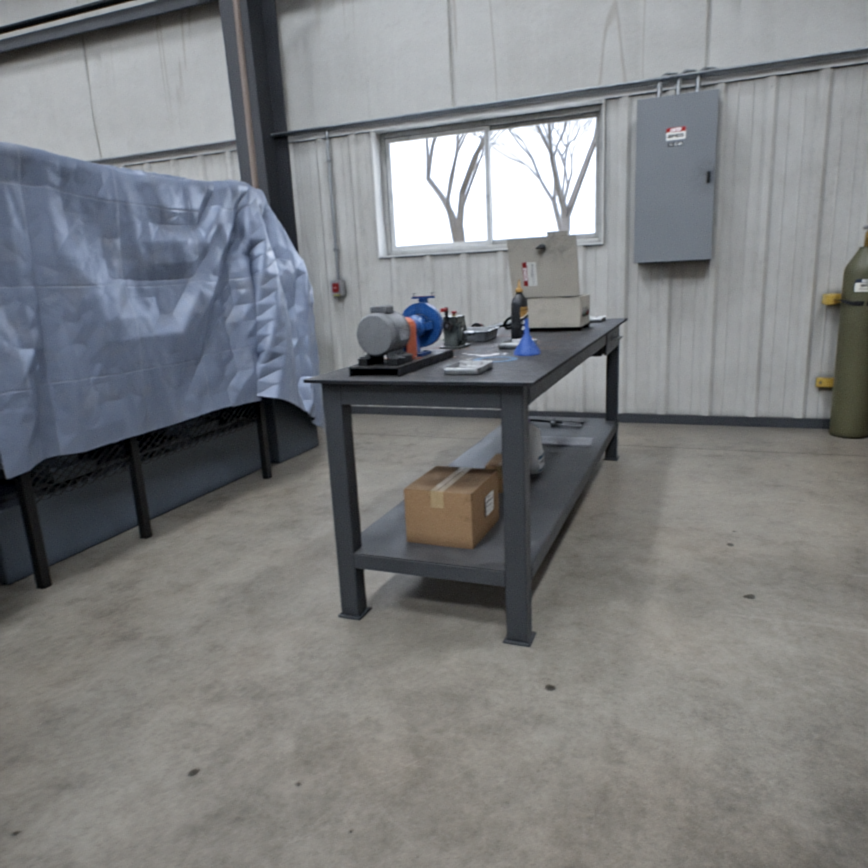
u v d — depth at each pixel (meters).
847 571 2.579
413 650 2.185
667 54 4.653
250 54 5.192
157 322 3.214
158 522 3.500
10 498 2.918
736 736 1.717
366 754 1.719
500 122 5.147
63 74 6.516
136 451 3.194
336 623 2.381
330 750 1.740
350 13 5.378
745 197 4.571
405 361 2.241
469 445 4.747
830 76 4.231
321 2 5.451
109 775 1.690
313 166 5.664
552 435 3.863
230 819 1.532
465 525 2.313
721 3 4.473
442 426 5.382
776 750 1.661
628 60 4.747
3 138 6.972
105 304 2.920
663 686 1.934
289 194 5.767
